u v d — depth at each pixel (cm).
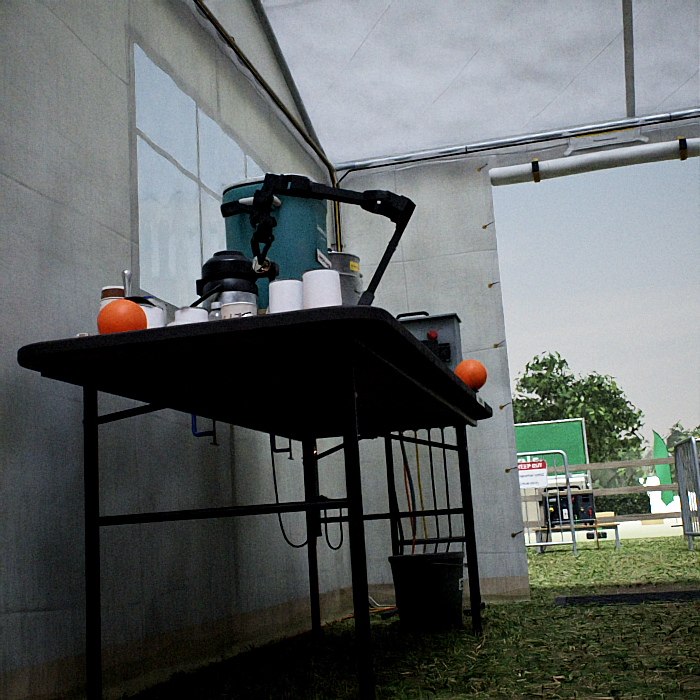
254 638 325.0
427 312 470.8
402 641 302.2
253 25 410.8
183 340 179.9
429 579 343.8
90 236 246.9
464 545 447.9
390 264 479.3
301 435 341.0
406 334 194.3
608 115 465.9
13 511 202.2
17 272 213.3
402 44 432.1
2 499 198.9
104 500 239.2
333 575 424.2
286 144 425.3
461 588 351.0
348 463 182.7
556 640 291.1
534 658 252.7
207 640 288.6
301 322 174.1
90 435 197.1
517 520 443.8
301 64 445.3
